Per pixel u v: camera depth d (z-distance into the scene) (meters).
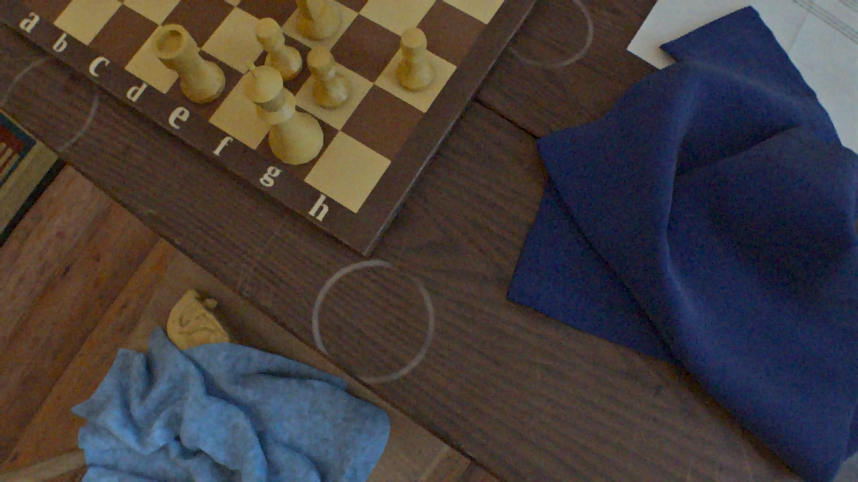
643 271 0.301
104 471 0.555
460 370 0.320
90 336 1.050
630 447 0.310
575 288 0.326
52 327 1.053
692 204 0.320
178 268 0.625
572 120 0.354
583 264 0.329
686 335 0.295
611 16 0.371
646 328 0.321
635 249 0.303
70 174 1.124
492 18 0.354
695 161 0.344
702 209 0.319
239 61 0.347
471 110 0.355
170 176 0.345
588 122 0.354
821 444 0.286
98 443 0.566
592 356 0.322
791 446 0.288
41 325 1.054
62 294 1.068
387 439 0.580
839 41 0.369
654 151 0.306
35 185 1.112
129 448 0.566
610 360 0.321
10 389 1.025
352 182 0.330
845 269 0.277
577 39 0.367
